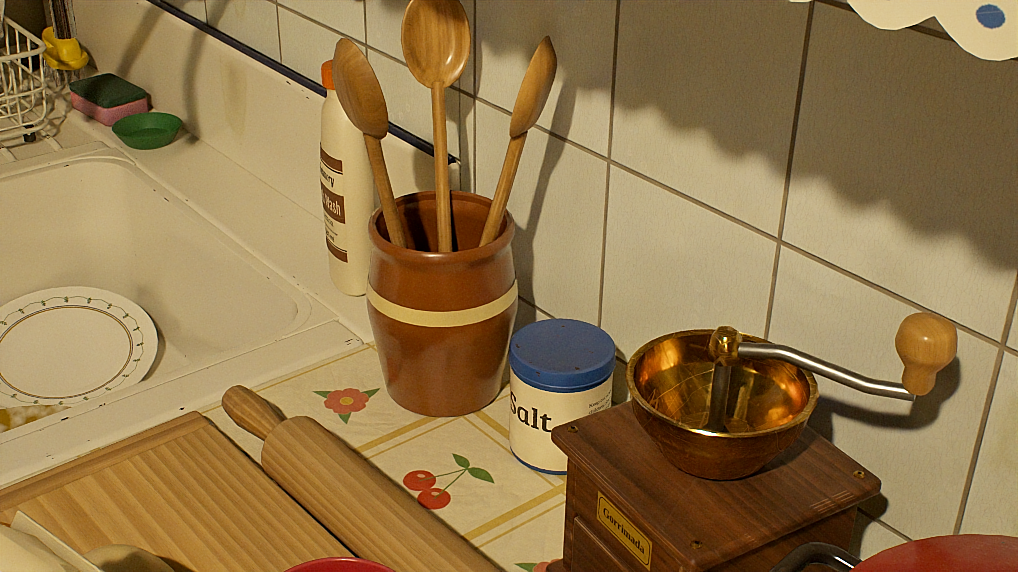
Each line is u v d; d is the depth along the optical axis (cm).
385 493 76.3
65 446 87.7
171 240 124.5
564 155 88.9
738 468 64.8
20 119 133.6
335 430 89.8
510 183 83.2
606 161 85.5
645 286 86.2
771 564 66.6
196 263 121.0
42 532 54.0
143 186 126.7
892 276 69.3
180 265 124.2
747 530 63.5
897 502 74.1
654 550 65.9
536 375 81.9
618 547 69.2
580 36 83.7
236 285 115.0
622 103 82.4
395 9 100.2
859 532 77.3
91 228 133.5
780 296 76.5
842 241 71.3
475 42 93.1
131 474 82.2
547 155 90.4
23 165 129.1
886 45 65.0
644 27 78.6
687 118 78.1
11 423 114.9
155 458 83.7
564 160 89.0
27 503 79.5
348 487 77.0
